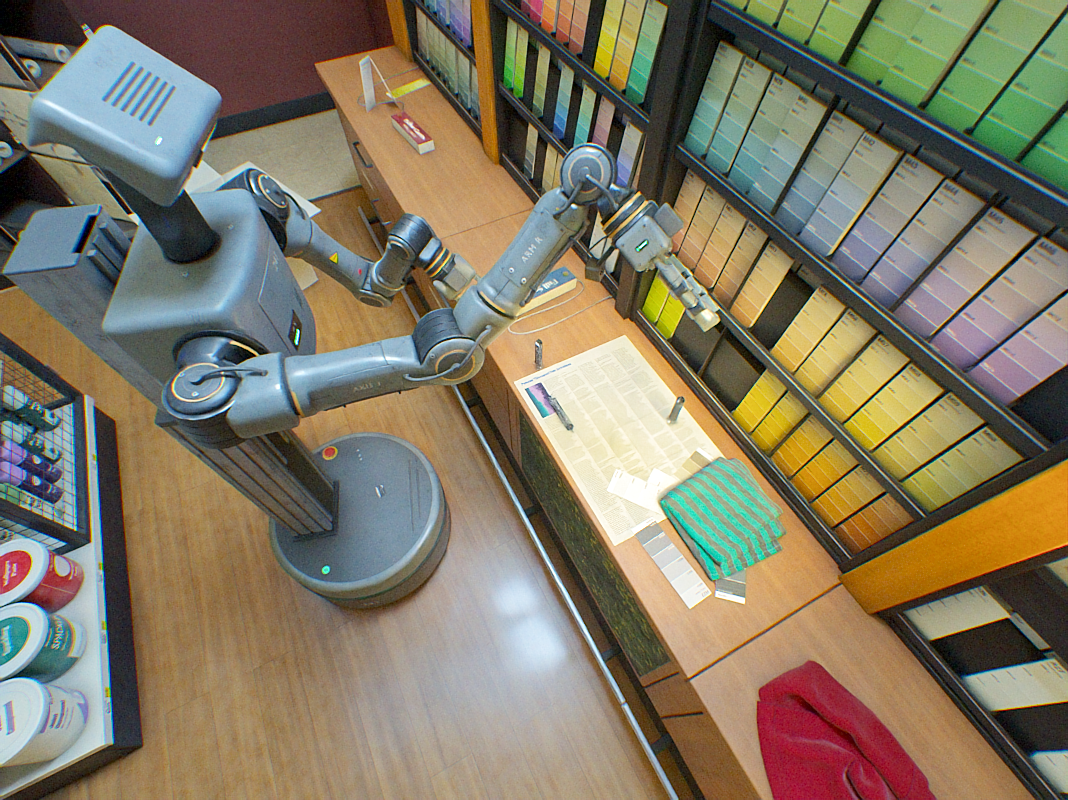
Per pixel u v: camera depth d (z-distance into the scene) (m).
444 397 2.070
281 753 1.425
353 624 1.606
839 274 0.682
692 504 0.937
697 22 0.717
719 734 0.787
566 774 1.393
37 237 0.692
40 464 1.620
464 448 1.942
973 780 0.742
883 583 0.803
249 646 1.575
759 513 0.932
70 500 1.651
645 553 0.926
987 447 0.623
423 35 1.831
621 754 1.416
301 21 2.888
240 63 2.904
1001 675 0.726
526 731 1.447
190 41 2.734
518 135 1.467
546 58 1.184
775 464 0.985
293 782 1.390
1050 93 0.450
